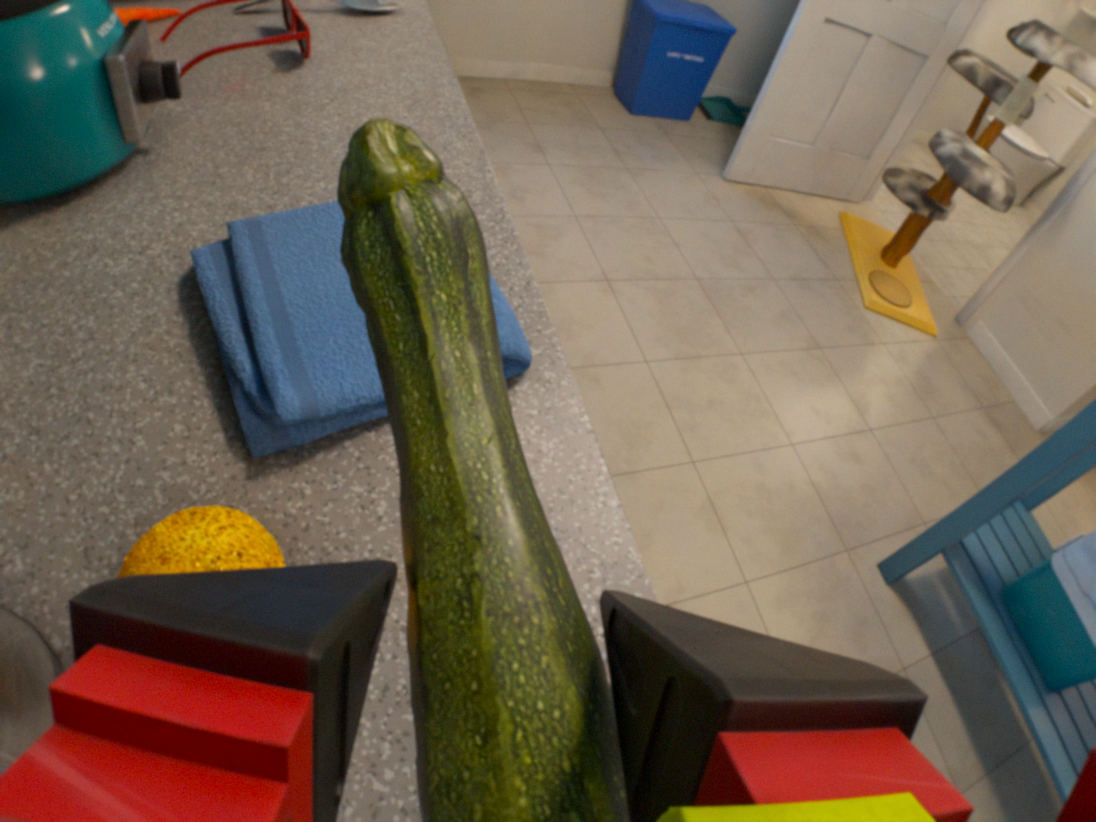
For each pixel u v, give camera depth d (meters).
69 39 0.290
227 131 0.433
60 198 0.351
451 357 0.118
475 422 0.113
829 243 2.342
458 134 0.491
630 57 2.504
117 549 0.233
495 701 0.086
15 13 0.258
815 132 2.301
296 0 0.631
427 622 0.096
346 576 0.086
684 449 1.520
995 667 1.319
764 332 1.876
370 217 0.121
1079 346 1.771
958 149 1.675
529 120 2.381
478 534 0.101
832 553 1.428
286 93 0.484
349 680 0.068
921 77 2.107
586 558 0.287
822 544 1.438
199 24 0.552
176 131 0.421
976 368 2.091
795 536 1.435
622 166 2.304
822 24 1.891
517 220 1.933
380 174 0.117
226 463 0.271
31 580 0.213
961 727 1.202
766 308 1.955
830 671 0.064
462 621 0.093
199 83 0.473
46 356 0.278
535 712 0.086
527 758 0.082
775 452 1.584
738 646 0.075
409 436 0.113
